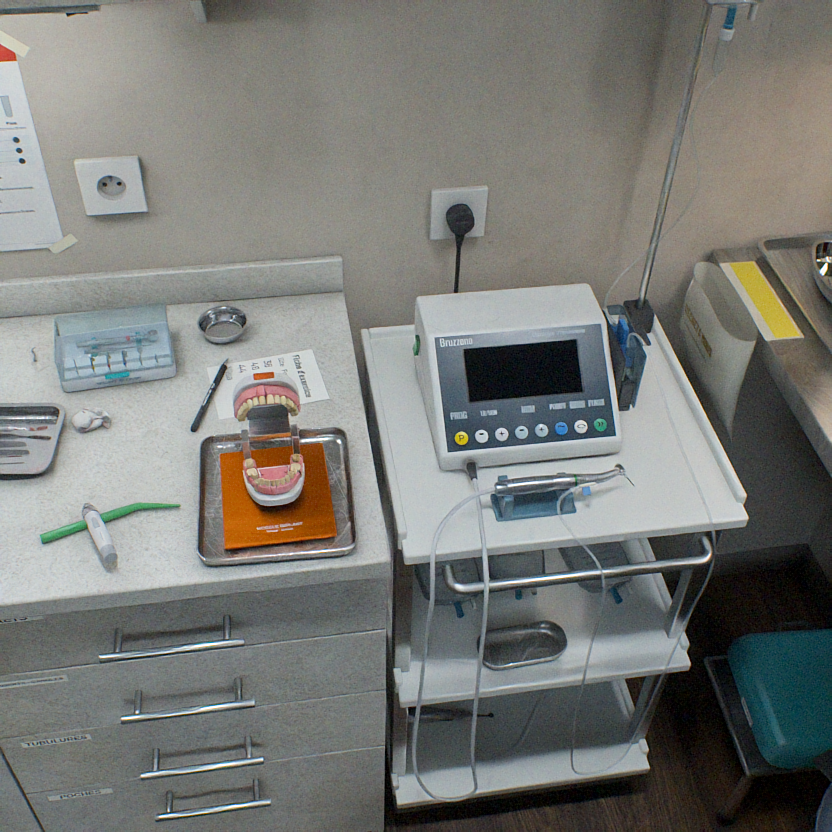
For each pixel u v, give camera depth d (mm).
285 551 1194
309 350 1449
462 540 1292
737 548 2220
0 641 1215
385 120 1375
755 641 1833
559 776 1800
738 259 1597
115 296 1486
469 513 1323
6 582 1156
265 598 1238
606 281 1633
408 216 1488
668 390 1498
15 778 1450
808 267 1585
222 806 1517
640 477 1375
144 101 1303
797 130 1490
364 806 1676
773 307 1511
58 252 1435
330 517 1219
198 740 1446
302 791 1605
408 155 1418
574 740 1849
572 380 1381
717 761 1966
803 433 1980
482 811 1885
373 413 1469
